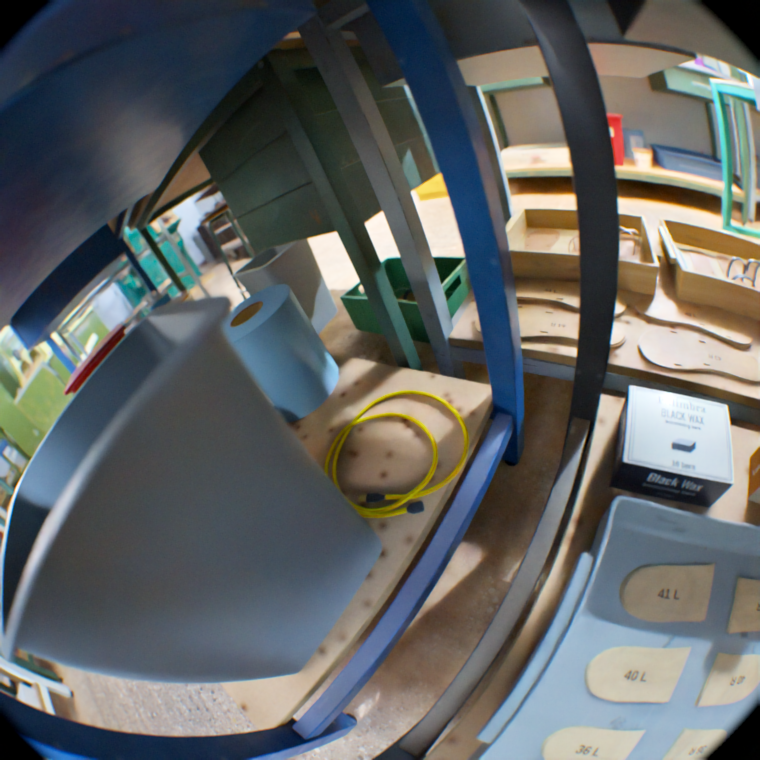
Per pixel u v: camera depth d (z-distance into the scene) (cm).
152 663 11.4
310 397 57.7
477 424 43.9
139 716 29.5
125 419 10.3
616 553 22.3
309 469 22.5
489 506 53.3
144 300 120.8
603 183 17.0
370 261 56.7
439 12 18.9
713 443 18.7
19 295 21.6
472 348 58.5
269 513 19.5
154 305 103.7
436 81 17.2
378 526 38.6
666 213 96.3
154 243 120.0
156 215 116.6
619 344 41.4
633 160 113.1
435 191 205.5
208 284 318.5
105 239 75.2
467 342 57.8
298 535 22.3
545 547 28.6
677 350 34.9
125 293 302.7
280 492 20.1
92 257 73.1
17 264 15.2
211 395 14.8
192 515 14.6
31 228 13.1
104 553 10.1
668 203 102.3
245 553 18.2
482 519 52.1
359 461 47.4
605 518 22.9
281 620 22.2
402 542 35.8
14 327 53.1
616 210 17.9
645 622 15.5
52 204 13.6
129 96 9.5
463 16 18.3
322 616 27.5
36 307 59.3
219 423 15.5
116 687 36.1
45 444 19.4
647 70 18.4
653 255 42.9
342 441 50.7
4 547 8.9
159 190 76.1
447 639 38.8
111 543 10.5
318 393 58.7
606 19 8.8
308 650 26.6
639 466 22.8
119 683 37.5
